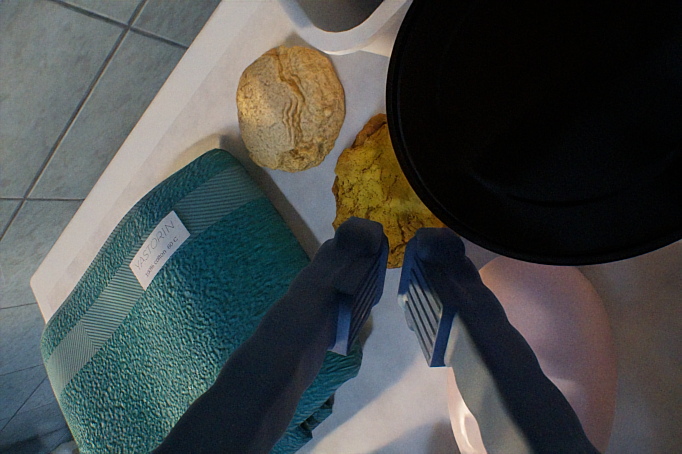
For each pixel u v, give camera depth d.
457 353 0.143
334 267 0.159
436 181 0.111
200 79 0.318
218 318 0.247
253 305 0.245
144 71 0.399
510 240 0.103
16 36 0.316
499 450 0.115
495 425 0.117
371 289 0.165
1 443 0.930
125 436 0.277
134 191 0.355
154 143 0.343
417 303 0.162
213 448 0.095
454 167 0.109
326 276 0.152
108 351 0.290
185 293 0.257
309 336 0.129
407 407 0.243
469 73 0.107
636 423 0.192
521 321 0.184
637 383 0.191
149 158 0.345
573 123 0.096
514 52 0.102
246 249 0.257
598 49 0.093
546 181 0.099
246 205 0.269
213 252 0.258
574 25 0.096
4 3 0.295
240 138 0.300
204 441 0.097
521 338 0.133
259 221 0.265
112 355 0.289
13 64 0.330
